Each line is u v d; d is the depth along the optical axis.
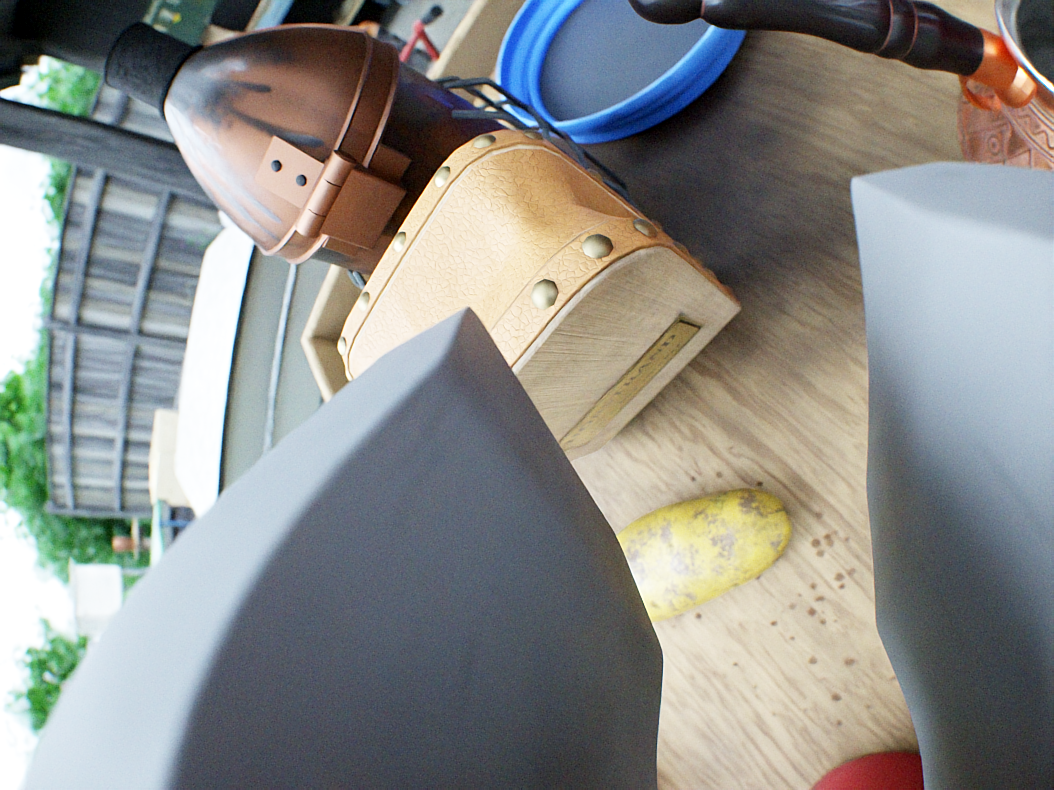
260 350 0.548
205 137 0.117
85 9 1.573
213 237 3.350
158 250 3.103
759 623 0.178
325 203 0.126
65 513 3.601
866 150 0.165
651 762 0.063
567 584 0.051
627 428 0.235
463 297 0.119
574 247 0.091
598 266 0.089
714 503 0.175
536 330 0.093
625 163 0.253
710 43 0.188
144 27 0.103
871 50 0.092
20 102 0.660
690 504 0.183
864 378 0.163
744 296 0.201
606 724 0.052
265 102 0.114
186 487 0.665
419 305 0.124
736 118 0.209
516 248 0.107
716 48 0.193
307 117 0.118
